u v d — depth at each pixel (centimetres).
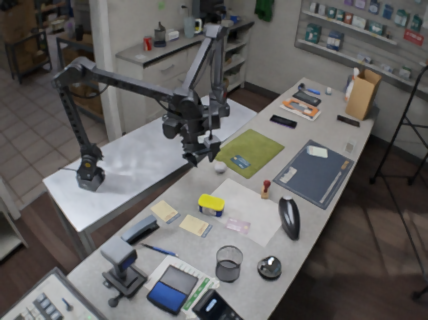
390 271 198.7
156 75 238.5
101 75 91.2
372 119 177.3
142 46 242.8
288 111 173.7
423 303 176.6
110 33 215.5
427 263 202.9
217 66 149.0
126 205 124.2
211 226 110.8
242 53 354.4
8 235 184.2
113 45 224.2
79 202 119.3
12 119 308.7
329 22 272.9
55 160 262.3
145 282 91.8
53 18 596.5
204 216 114.0
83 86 304.5
